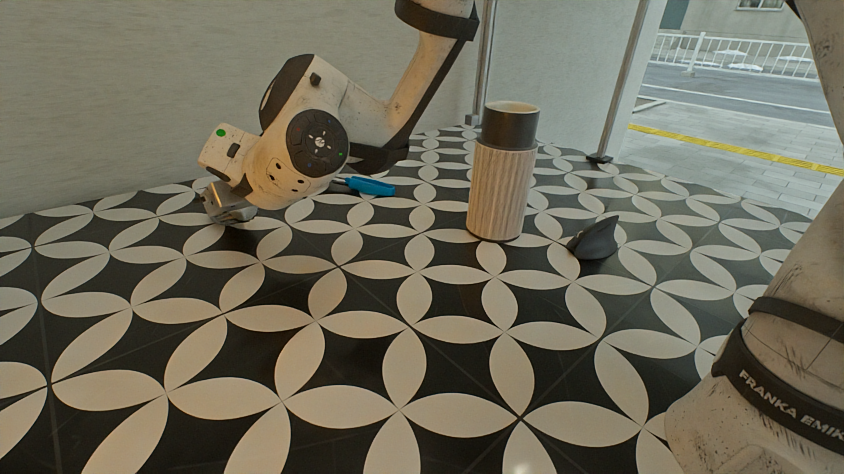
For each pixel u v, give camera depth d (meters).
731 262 0.716
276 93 0.438
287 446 0.384
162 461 0.367
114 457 0.368
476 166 0.692
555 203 0.905
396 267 0.655
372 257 0.678
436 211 0.842
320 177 0.421
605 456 0.390
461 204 0.878
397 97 0.496
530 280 0.640
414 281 0.624
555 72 1.918
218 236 0.715
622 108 2.676
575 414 0.429
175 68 0.861
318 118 0.408
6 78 0.697
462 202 0.887
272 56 0.989
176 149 0.926
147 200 0.827
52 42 0.718
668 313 0.584
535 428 0.413
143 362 0.464
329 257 0.672
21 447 0.372
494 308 0.576
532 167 0.680
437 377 0.464
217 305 0.555
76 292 0.566
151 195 0.848
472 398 0.441
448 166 1.086
